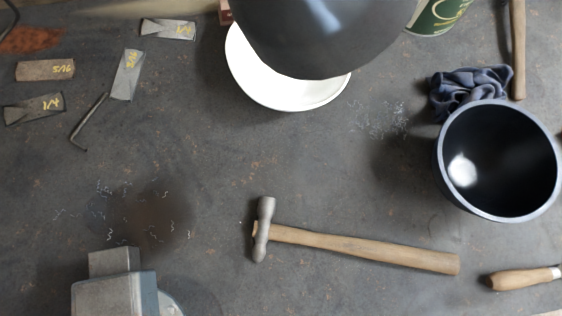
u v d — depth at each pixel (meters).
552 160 0.562
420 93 0.698
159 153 0.644
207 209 0.624
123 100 0.665
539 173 0.581
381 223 0.633
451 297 0.608
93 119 0.653
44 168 0.627
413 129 0.679
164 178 0.633
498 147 0.633
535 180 0.584
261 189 0.637
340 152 0.661
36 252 0.593
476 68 0.685
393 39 0.291
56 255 0.593
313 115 0.676
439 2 0.635
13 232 0.599
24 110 0.646
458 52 0.724
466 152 0.653
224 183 0.636
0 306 0.571
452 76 0.667
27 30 0.689
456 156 0.653
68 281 0.584
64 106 0.656
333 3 0.251
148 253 0.600
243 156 0.650
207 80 0.683
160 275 0.594
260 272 0.603
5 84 0.661
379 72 0.705
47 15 0.699
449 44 0.728
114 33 0.697
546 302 0.614
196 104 0.670
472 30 0.738
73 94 0.663
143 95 0.669
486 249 0.631
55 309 0.573
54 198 0.615
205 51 0.697
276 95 0.664
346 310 0.595
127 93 0.663
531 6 0.760
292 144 0.660
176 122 0.659
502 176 0.629
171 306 0.564
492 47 0.731
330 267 0.610
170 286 0.590
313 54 0.284
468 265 0.622
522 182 0.602
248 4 0.270
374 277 0.610
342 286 0.604
